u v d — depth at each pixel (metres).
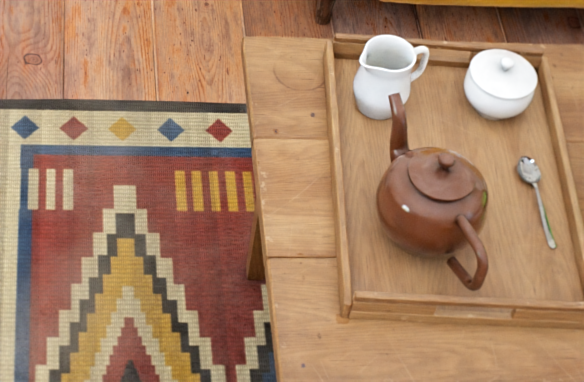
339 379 1.539
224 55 2.512
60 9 2.550
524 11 2.675
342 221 1.654
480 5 2.506
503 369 1.568
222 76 2.476
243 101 2.440
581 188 1.766
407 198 1.591
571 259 1.678
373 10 2.633
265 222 1.679
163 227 2.228
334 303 1.608
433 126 1.806
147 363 2.053
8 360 2.032
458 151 1.780
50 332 2.073
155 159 2.322
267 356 2.083
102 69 2.459
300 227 1.679
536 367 1.574
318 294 1.615
